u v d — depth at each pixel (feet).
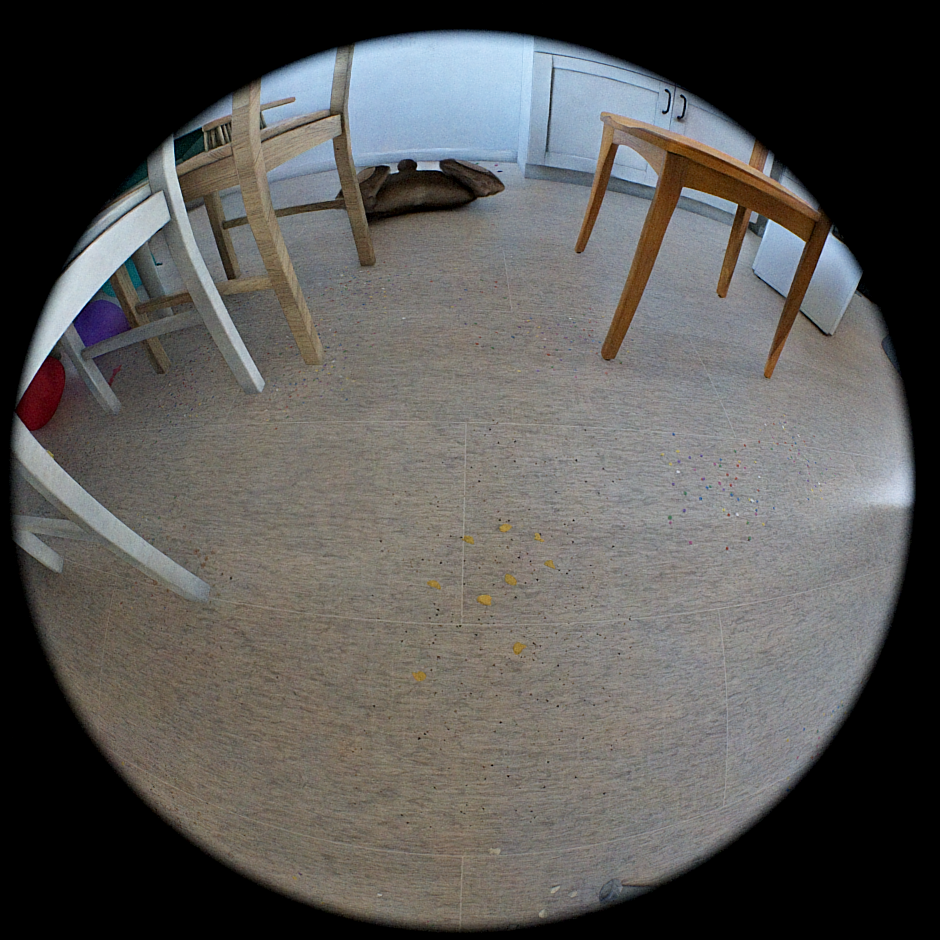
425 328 2.512
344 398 2.184
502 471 1.937
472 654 1.493
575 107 3.394
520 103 4.211
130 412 2.200
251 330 2.584
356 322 2.564
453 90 4.066
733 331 2.718
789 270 2.991
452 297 2.714
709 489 1.891
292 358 2.383
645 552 1.714
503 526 1.777
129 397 2.286
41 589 1.428
